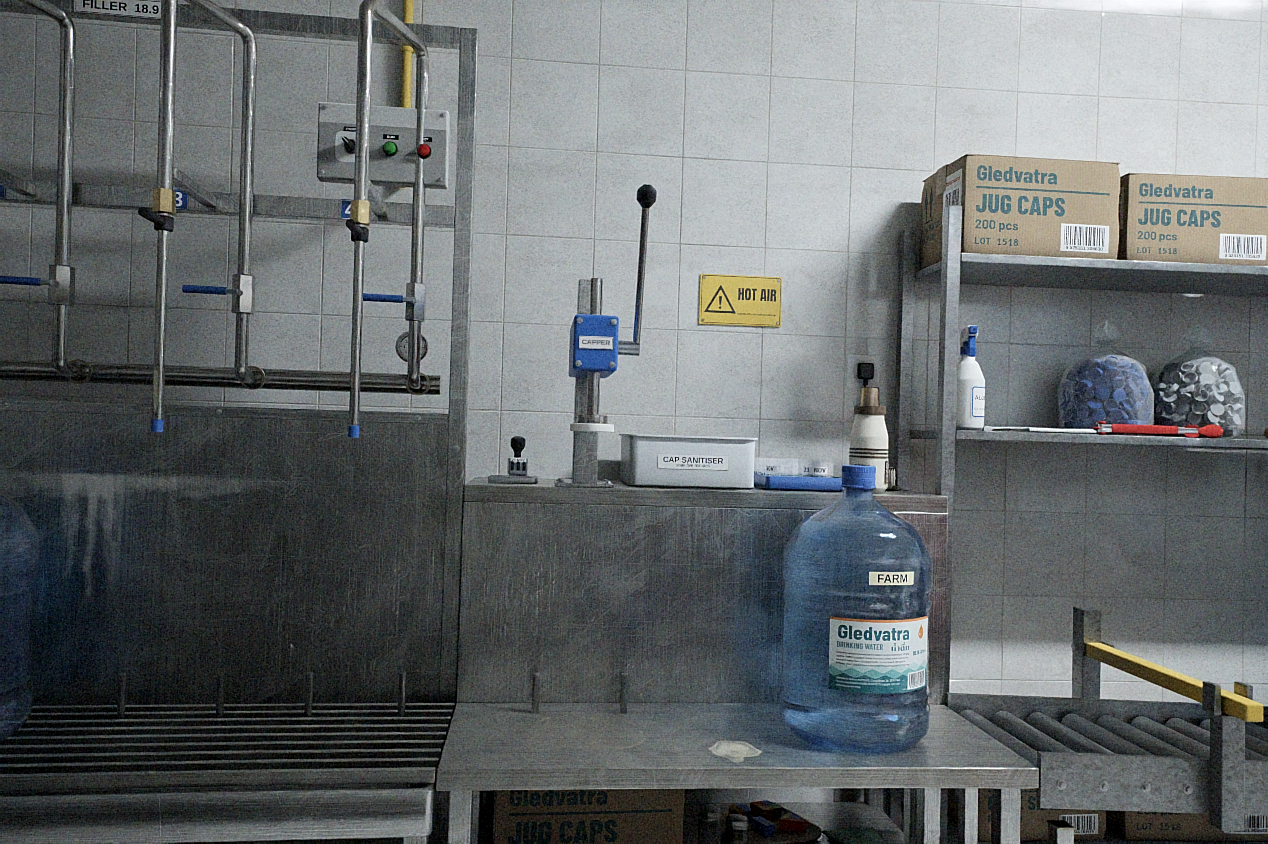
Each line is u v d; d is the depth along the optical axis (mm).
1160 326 2363
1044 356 2332
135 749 1570
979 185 2039
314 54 2162
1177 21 2373
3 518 1812
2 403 1811
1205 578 2369
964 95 2317
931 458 2301
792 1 2276
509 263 2202
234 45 2145
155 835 1429
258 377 1899
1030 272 2114
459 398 1892
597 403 1692
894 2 2301
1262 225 2101
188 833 1433
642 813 1766
